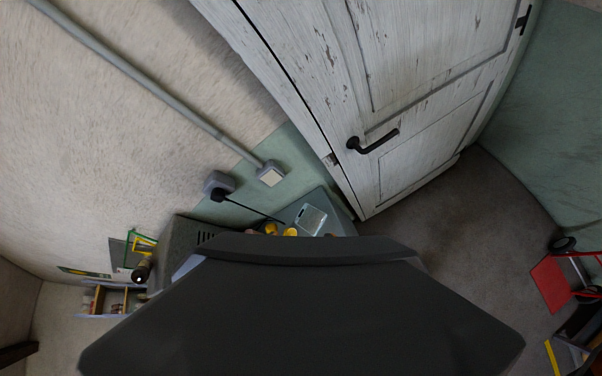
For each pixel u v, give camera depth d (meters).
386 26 0.160
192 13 0.107
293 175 0.510
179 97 0.200
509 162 0.606
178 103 0.196
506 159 0.625
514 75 0.303
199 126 0.263
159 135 0.234
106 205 0.276
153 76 0.149
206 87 0.209
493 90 0.322
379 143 0.327
